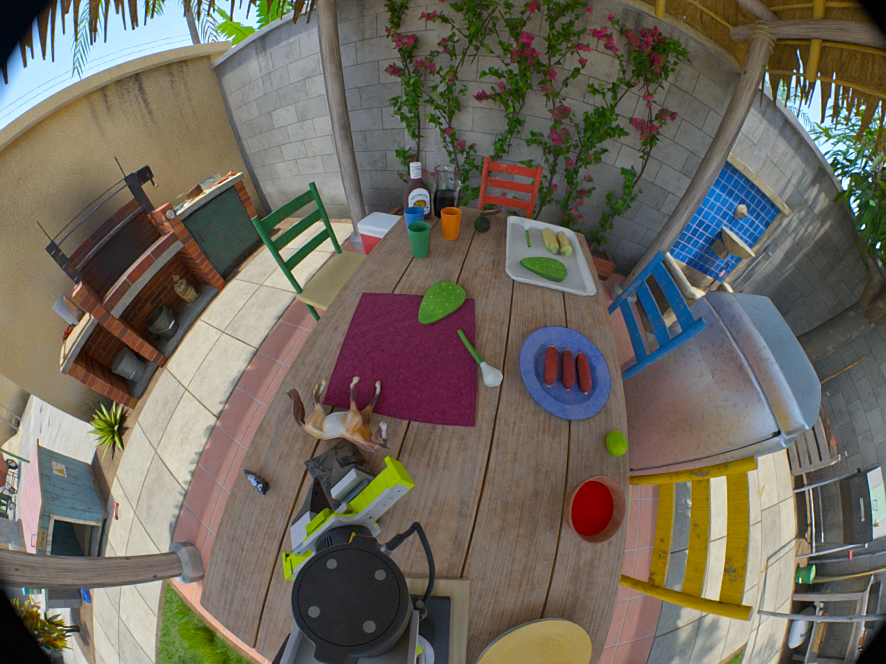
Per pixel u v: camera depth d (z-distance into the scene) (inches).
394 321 21.81
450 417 16.70
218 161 55.84
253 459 12.85
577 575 9.44
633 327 30.20
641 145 41.65
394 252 28.77
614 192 56.63
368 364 18.91
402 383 18.12
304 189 81.19
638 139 40.72
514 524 12.19
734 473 9.31
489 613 8.16
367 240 68.04
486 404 17.61
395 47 32.93
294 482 12.56
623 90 31.83
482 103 46.98
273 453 13.52
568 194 60.61
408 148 62.70
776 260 38.33
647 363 25.35
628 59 24.40
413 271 26.56
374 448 13.32
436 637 6.54
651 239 63.46
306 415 15.82
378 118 54.64
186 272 57.53
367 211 87.27
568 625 6.51
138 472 20.77
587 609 7.54
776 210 26.91
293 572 4.52
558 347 21.01
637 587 10.97
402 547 10.96
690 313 19.49
